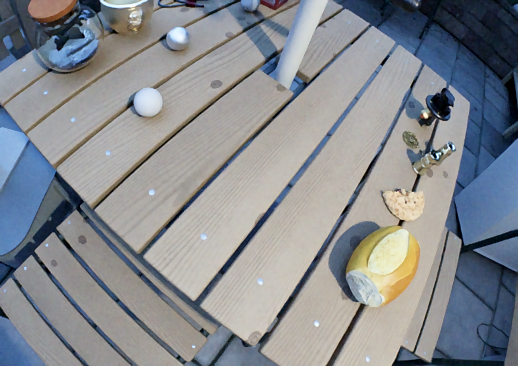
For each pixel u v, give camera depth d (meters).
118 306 0.540
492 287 1.329
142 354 0.511
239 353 0.949
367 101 0.541
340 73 0.559
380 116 0.531
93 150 0.367
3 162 0.722
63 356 0.468
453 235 0.833
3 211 0.675
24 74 0.391
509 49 2.350
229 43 0.521
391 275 0.323
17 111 0.360
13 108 0.361
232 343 0.959
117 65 0.447
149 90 0.379
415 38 2.313
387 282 0.322
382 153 0.489
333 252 0.387
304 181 0.424
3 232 0.652
